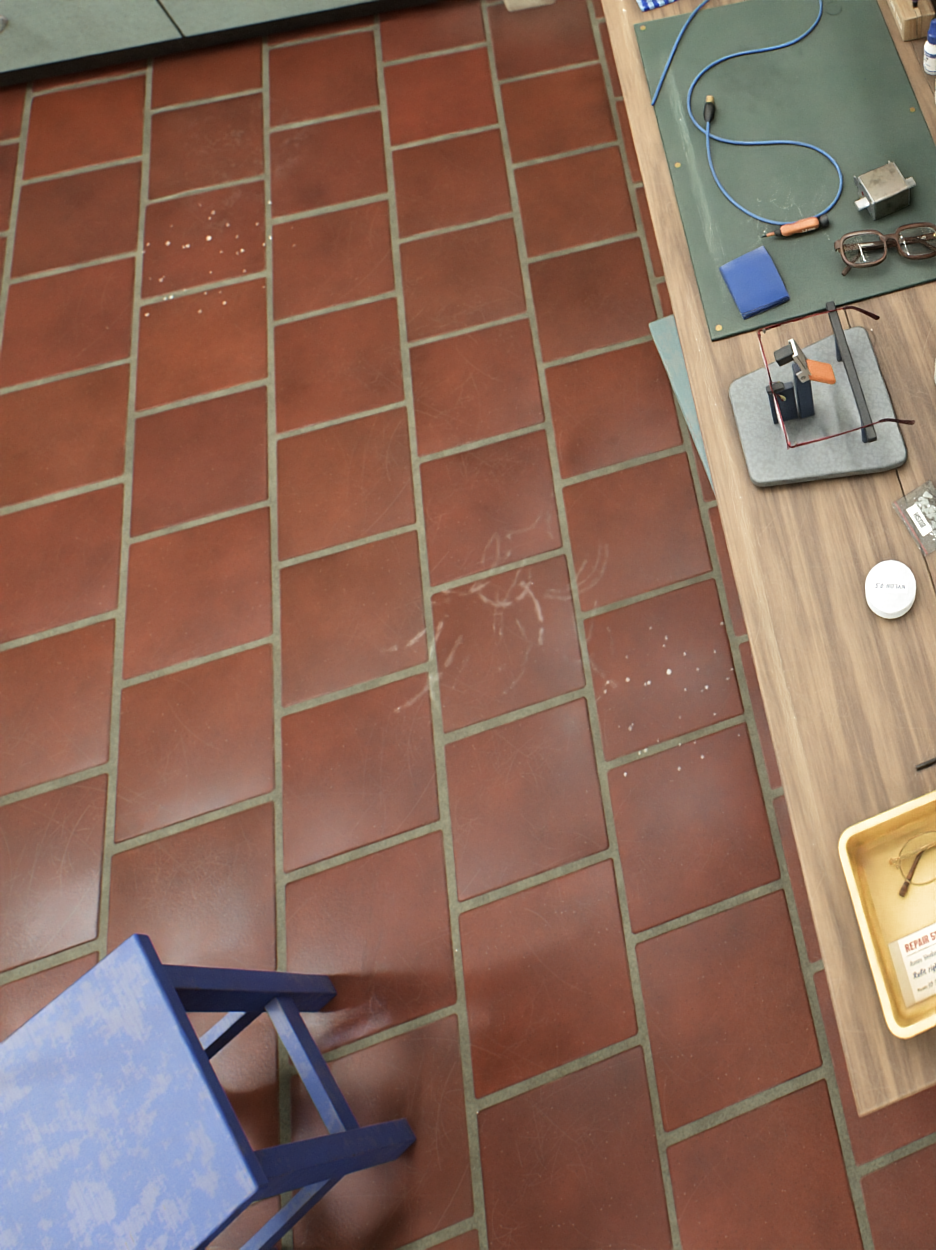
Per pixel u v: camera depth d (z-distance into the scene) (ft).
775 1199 4.608
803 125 4.033
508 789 5.361
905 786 2.907
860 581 3.185
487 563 5.928
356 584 5.834
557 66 7.781
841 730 2.971
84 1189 3.321
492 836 5.252
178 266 6.778
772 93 4.105
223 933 4.991
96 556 5.838
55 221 6.898
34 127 7.266
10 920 4.975
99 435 6.187
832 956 2.699
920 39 4.312
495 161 7.321
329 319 6.643
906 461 3.386
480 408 6.394
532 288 6.830
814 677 3.039
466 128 7.453
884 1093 2.562
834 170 3.933
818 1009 4.967
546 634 5.751
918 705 3.015
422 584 5.858
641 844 5.268
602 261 6.960
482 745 5.458
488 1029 4.858
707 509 6.157
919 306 3.678
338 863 5.165
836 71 4.179
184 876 5.099
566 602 5.841
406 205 7.101
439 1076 4.763
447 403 6.400
